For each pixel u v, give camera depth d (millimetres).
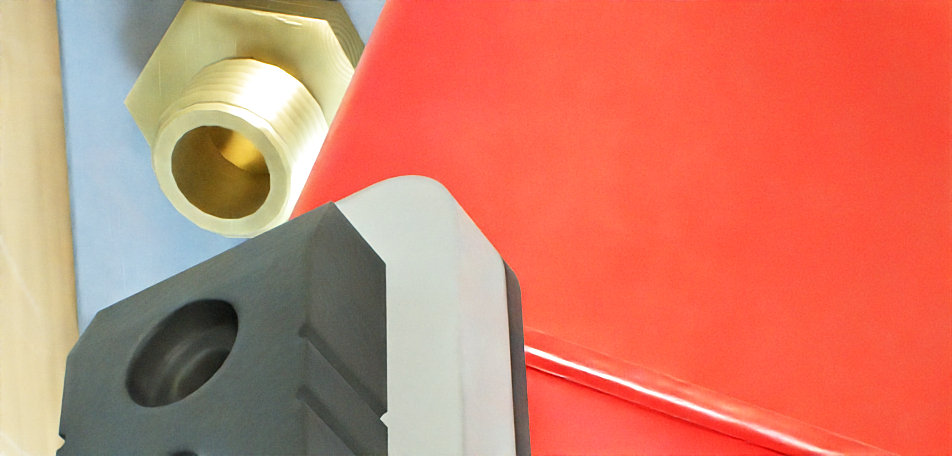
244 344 122
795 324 157
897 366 156
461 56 167
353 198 137
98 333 130
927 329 159
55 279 409
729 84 171
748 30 175
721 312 156
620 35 172
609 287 155
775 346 155
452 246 130
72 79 360
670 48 172
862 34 178
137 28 353
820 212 164
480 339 127
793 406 152
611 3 174
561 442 147
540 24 171
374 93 163
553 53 169
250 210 339
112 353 128
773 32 176
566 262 156
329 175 157
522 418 128
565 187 161
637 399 149
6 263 411
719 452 149
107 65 357
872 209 166
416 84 164
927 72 177
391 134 160
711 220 161
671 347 153
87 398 126
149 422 122
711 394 149
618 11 174
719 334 155
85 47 357
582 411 149
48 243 406
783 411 152
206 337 128
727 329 155
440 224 131
